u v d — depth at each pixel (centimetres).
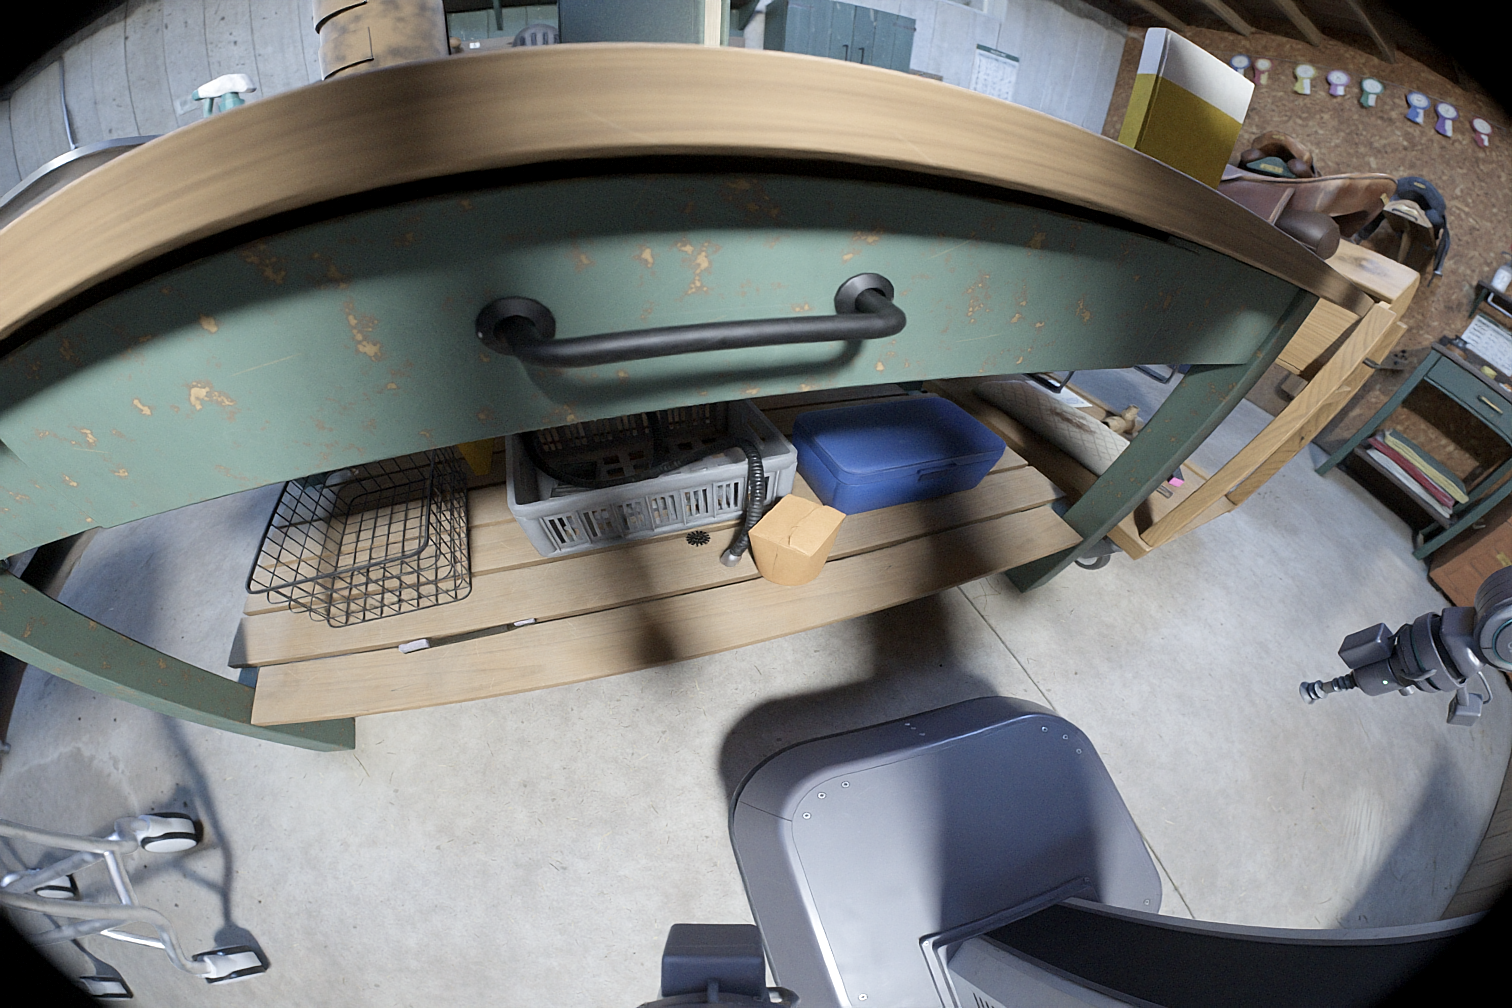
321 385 12.1
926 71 133.3
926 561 62.0
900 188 12.4
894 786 36.5
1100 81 136.6
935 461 62.4
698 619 54.2
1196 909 31.1
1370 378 110.1
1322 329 38.1
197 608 68.6
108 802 29.6
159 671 27.3
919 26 110.6
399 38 12.6
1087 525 65.0
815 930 25.4
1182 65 17.3
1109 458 87.7
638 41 13.8
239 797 41.6
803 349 17.6
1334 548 91.8
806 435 67.2
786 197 11.9
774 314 15.8
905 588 58.4
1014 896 26.3
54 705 38.6
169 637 61.6
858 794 36.0
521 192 9.6
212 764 44.5
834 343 17.8
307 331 10.4
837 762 39.5
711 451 65.9
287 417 12.4
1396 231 65.7
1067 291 18.3
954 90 7.3
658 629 52.9
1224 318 27.0
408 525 64.1
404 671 45.6
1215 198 11.2
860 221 13.2
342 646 47.0
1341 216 31.7
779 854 32.0
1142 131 25.0
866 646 74.7
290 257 8.5
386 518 65.1
